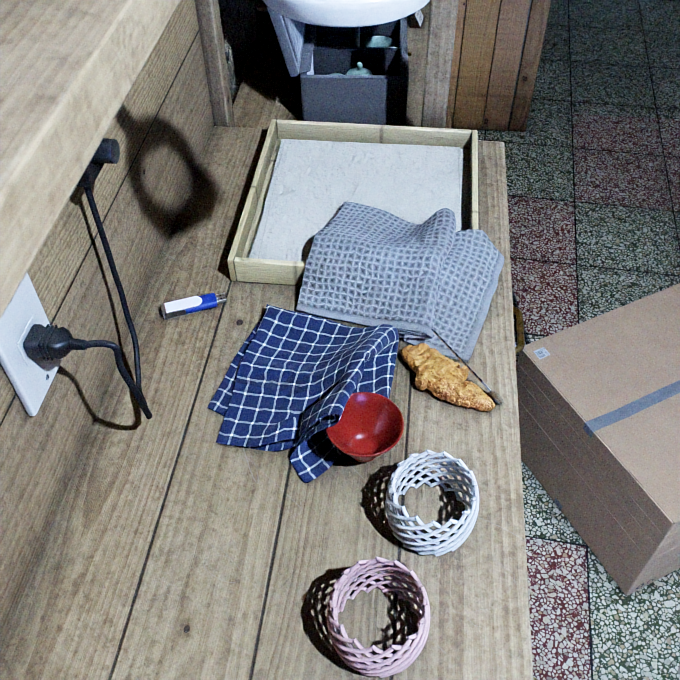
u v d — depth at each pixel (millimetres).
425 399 807
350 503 725
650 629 1501
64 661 630
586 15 3247
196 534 705
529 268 2200
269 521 713
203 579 676
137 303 891
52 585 674
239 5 1349
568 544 1623
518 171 2514
